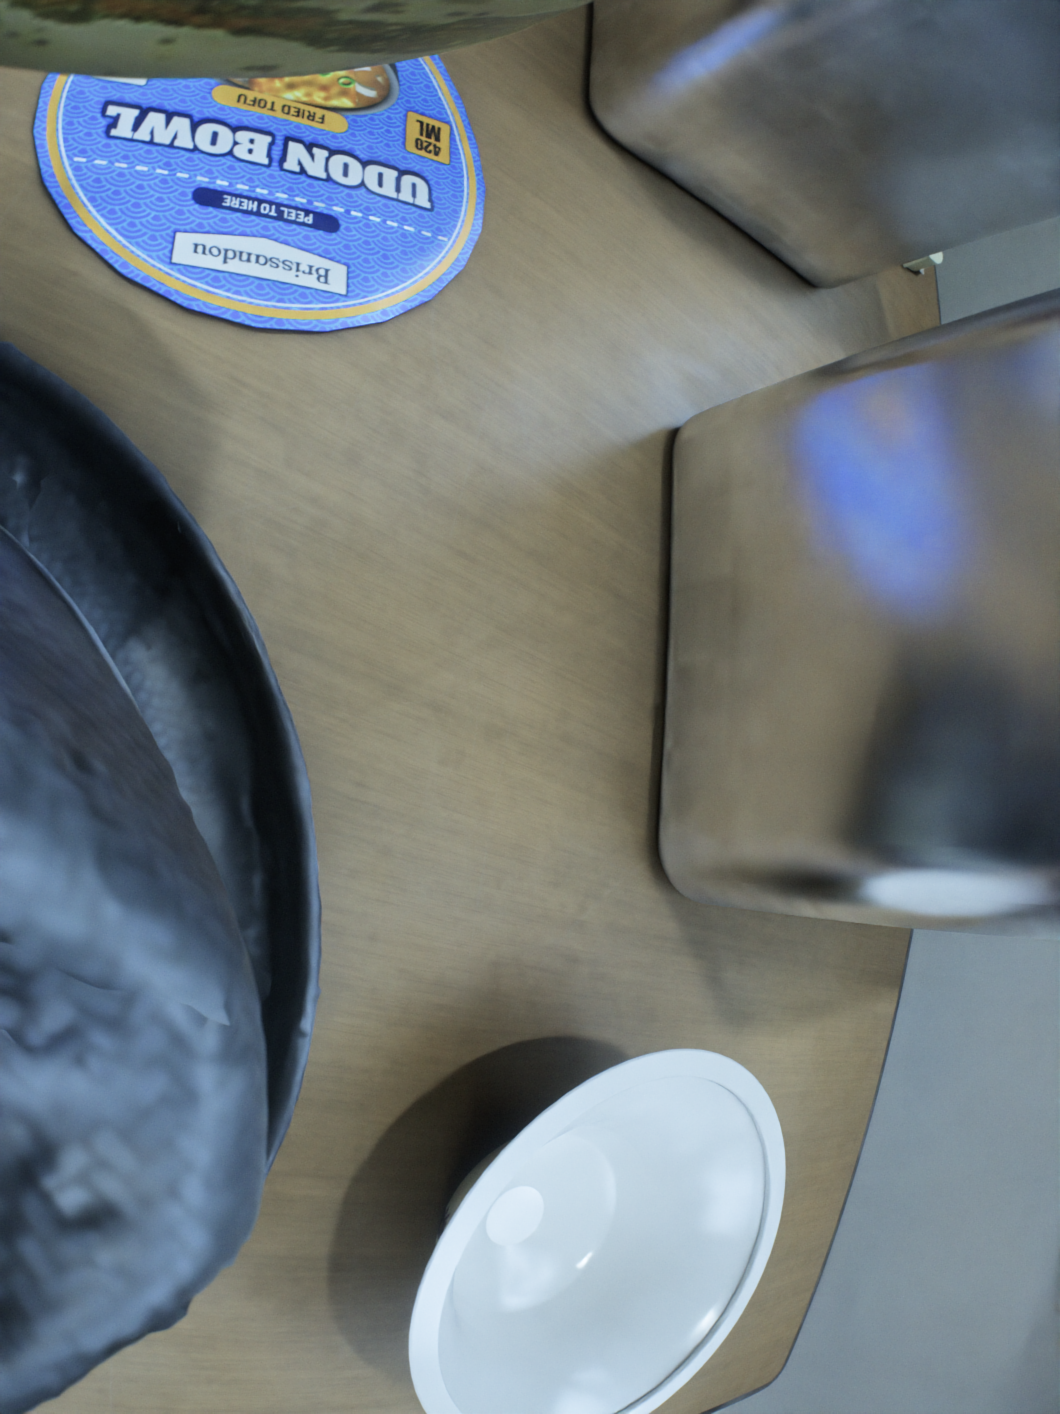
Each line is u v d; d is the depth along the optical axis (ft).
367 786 0.640
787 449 0.745
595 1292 0.658
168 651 0.541
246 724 0.551
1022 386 0.552
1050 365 0.531
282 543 0.610
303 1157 0.566
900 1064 1.281
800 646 0.707
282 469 0.613
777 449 0.755
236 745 0.554
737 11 0.665
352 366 0.657
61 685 0.249
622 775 0.811
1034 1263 0.905
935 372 0.620
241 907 0.553
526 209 0.798
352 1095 0.601
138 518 0.513
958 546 0.593
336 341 0.648
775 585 0.738
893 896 0.610
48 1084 0.178
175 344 0.559
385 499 0.670
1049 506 0.530
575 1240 0.693
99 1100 0.184
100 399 0.521
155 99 0.534
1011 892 0.525
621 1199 0.713
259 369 0.603
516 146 0.798
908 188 0.869
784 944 0.964
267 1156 0.493
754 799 0.722
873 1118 1.271
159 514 0.507
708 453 0.827
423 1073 0.644
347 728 0.634
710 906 0.880
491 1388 0.496
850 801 0.644
